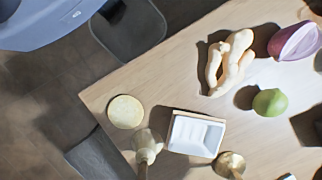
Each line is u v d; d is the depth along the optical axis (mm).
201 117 276
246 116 317
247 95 306
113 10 816
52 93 1222
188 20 1122
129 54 926
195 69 292
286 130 326
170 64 289
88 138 614
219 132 275
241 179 290
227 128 322
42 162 1359
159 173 343
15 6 201
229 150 334
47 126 1285
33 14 207
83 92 297
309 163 345
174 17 1115
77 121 1282
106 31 893
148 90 299
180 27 1132
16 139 1303
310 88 306
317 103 313
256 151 336
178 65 289
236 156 323
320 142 334
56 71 1184
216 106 310
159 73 292
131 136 321
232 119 318
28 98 1227
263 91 277
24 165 1360
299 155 340
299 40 245
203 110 311
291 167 346
